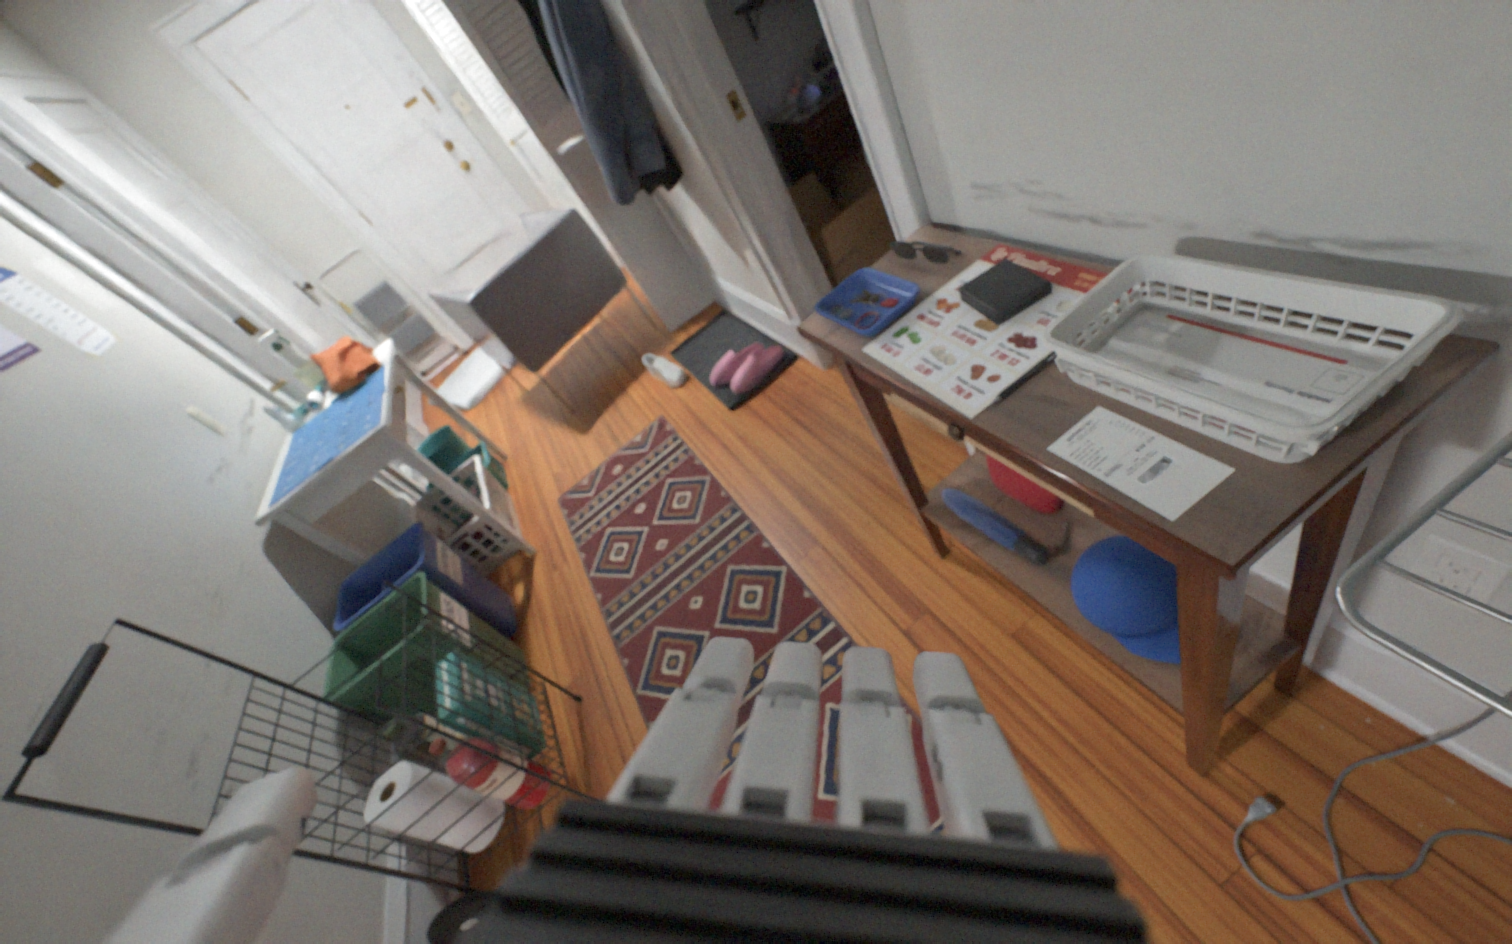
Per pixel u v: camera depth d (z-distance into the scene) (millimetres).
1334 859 947
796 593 1742
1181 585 678
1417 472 723
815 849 77
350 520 2502
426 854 1649
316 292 4065
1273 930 933
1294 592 881
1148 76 667
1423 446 698
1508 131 489
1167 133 690
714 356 2834
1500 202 518
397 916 1461
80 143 2891
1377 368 583
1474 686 345
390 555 2116
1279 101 588
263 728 1521
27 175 2644
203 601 1635
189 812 1262
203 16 3407
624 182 1852
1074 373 726
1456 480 410
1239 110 619
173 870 1175
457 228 4378
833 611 1653
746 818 81
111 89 3398
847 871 72
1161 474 617
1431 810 940
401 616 1911
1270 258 690
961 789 107
